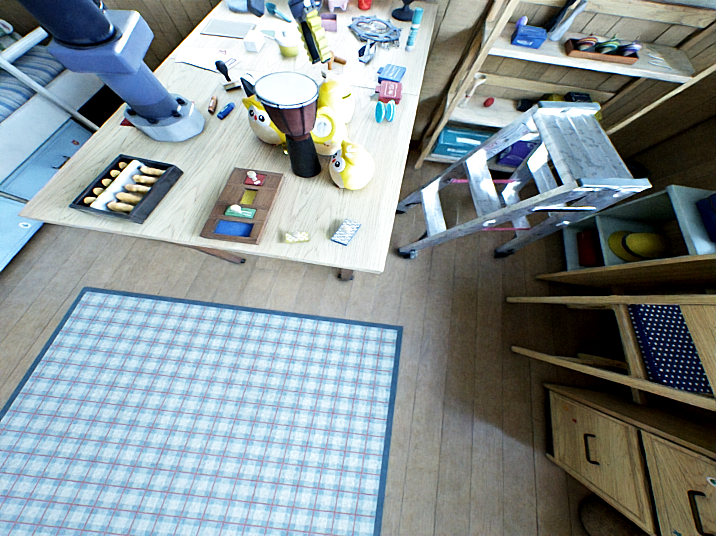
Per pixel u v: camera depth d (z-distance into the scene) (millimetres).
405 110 589
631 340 677
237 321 1055
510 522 848
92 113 1492
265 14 722
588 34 826
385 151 532
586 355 1043
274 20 712
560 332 1122
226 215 432
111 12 370
